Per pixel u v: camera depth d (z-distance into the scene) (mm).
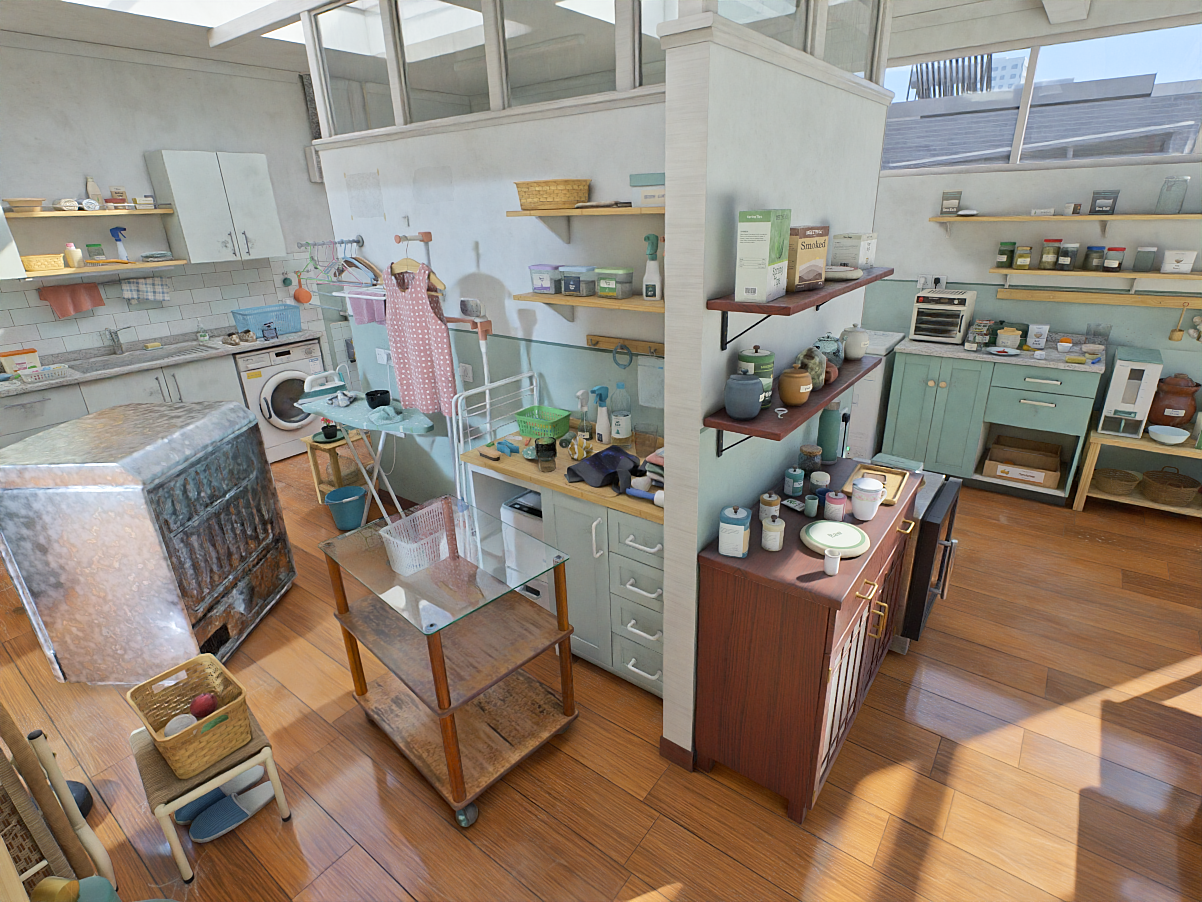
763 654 1721
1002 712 2221
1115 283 3591
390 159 2944
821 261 1599
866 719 2210
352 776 2053
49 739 2240
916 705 2264
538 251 2571
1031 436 4071
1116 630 2613
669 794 1955
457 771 1793
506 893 1688
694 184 1398
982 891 1655
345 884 1724
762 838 1811
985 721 2186
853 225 2279
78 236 3925
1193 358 3490
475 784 1893
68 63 3732
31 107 3643
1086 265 3567
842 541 1727
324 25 4004
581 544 2247
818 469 2251
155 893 1717
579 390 2676
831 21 3823
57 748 2201
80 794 1938
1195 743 2073
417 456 3606
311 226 5073
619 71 2136
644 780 2005
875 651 2215
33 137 3674
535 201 2262
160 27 3500
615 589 2203
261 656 2626
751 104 1484
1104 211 3435
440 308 2557
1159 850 1743
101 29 3501
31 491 2144
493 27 2391
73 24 3396
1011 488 3785
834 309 2295
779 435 1483
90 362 3977
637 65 2110
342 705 2351
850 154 2103
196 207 4146
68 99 3763
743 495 1939
